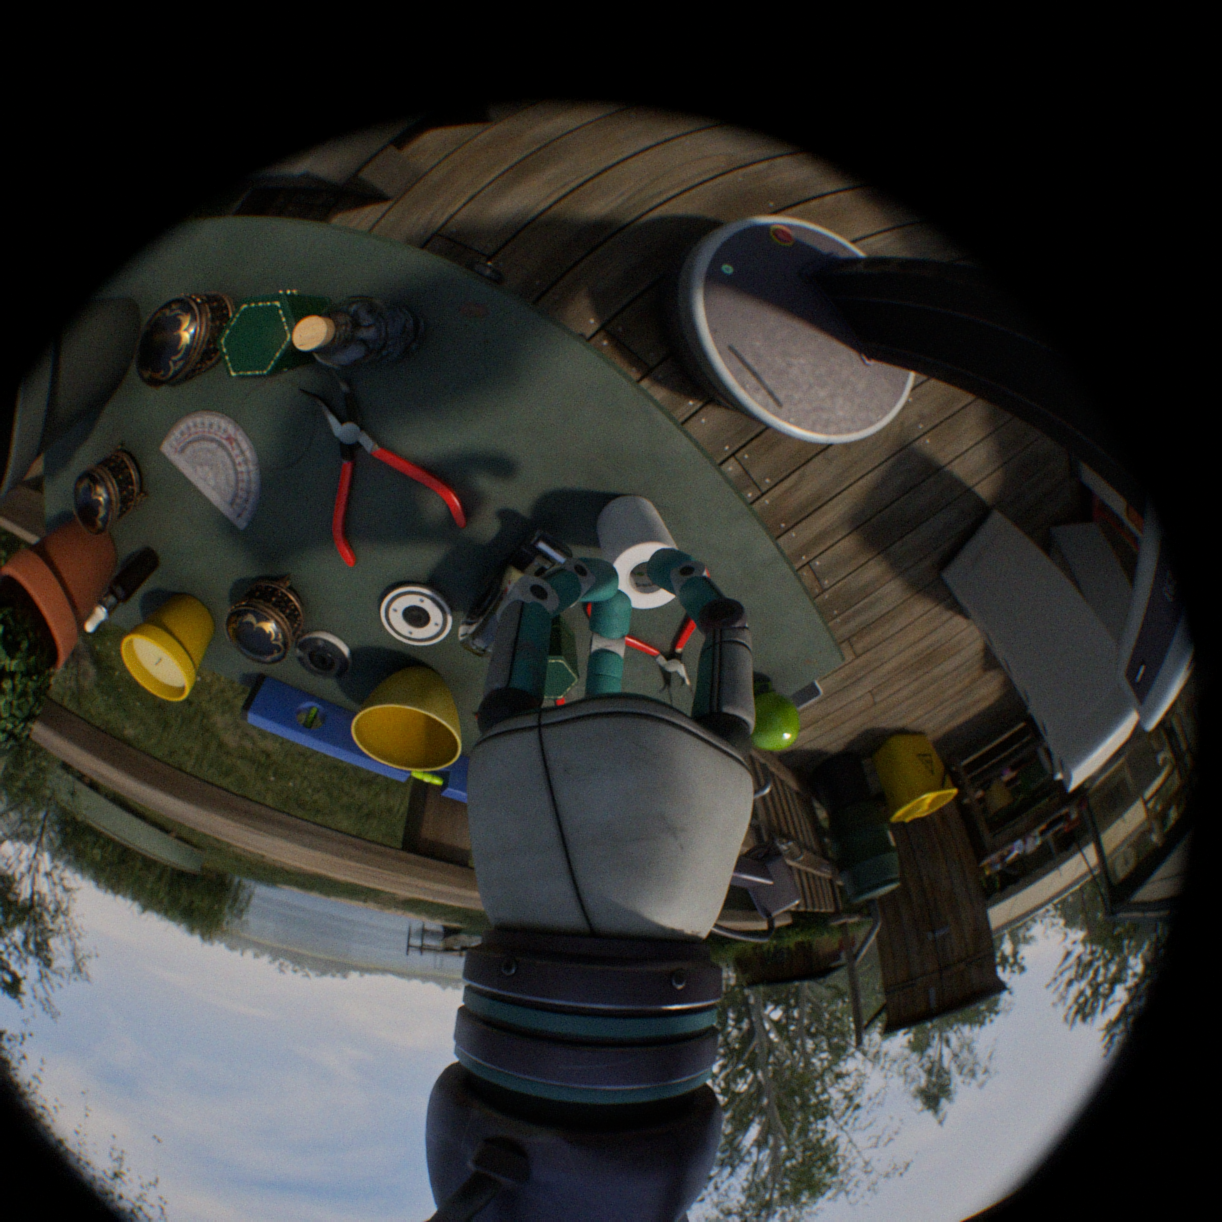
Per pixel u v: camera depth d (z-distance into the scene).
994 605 0.649
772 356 0.381
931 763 1.581
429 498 0.224
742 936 0.112
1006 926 3.042
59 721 0.167
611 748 0.071
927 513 0.723
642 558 0.191
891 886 1.426
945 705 1.498
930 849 1.868
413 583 0.280
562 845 0.069
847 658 1.291
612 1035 0.052
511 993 0.059
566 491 0.225
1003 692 1.357
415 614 0.305
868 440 0.608
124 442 0.107
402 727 0.382
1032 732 1.519
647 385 0.619
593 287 0.422
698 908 0.069
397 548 0.253
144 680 0.241
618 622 0.154
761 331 0.344
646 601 0.214
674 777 0.070
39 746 0.957
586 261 0.365
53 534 0.097
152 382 0.067
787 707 0.339
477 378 0.159
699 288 0.299
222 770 2.853
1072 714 0.384
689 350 0.450
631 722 0.072
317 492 0.206
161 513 0.176
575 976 0.057
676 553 0.134
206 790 0.281
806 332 0.318
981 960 1.205
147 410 0.099
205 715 2.313
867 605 1.070
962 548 0.746
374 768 0.407
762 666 0.356
